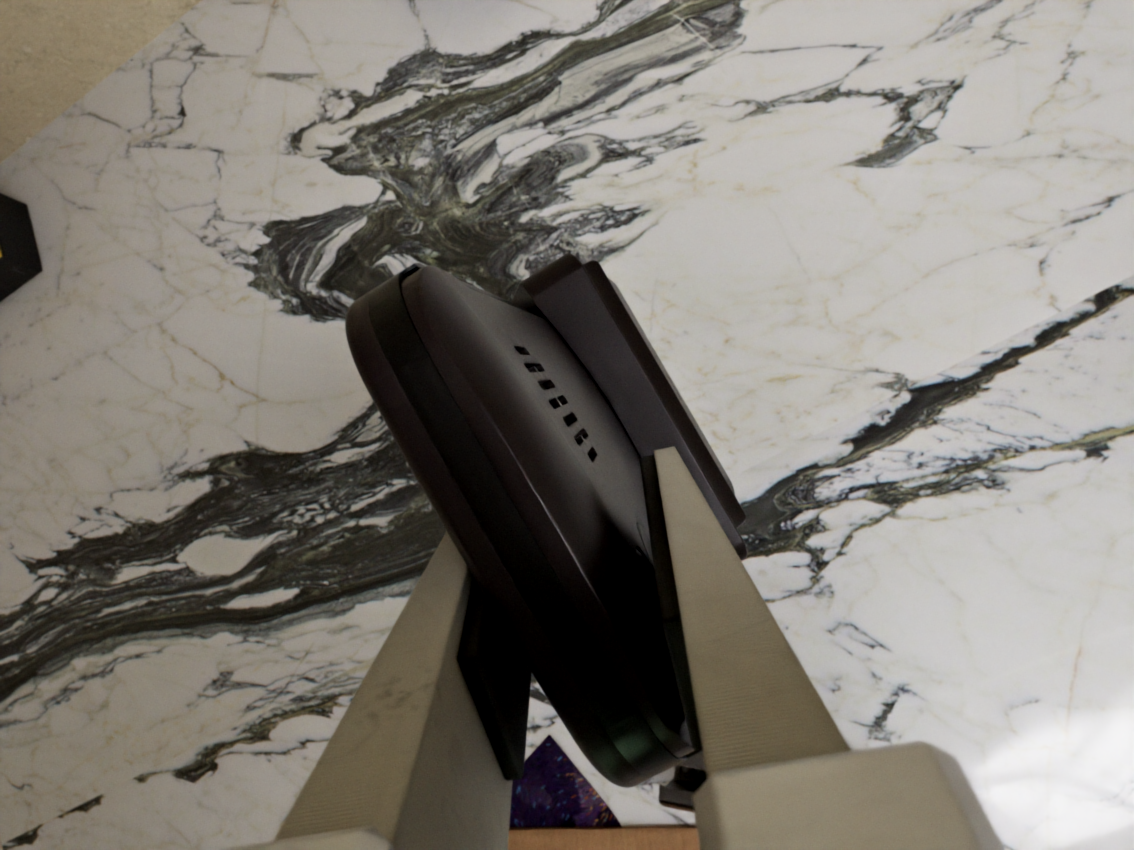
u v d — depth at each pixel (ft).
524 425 0.267
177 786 1.643
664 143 1.487
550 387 0.357
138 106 2.020
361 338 0.267
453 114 1.669
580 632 0.259
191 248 1.875
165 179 1.943
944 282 1.275
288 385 1.708
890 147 1.339
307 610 1.600
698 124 1.469
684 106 1.485
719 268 1.411
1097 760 1.105
